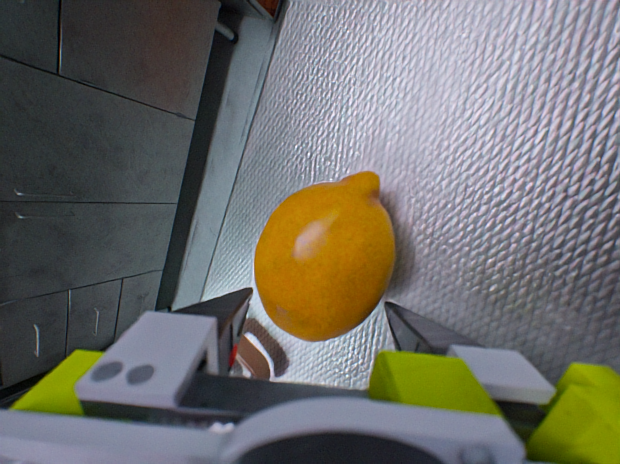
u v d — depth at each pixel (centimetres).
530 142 11.8
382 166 15.4
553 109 11.3
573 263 11.6
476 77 12.5
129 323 146.5
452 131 13.3
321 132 17.1
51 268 100.4
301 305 11.4
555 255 11.8
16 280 93.4
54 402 6.2
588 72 10.6
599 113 10.6
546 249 12.0
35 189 84.7
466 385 5.5
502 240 12.8
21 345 106.3
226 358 9.8
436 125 13.6
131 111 94.7
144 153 105.8
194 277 156.9
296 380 21.2
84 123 85.9
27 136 77.0
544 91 11.3
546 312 12.3
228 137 127.1
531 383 7.0
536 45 11.3
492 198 12.8
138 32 84.8
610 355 11.3
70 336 121.7
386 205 15.5
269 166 19.8
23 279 94.9
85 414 5.9
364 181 12.1
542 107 11.4
